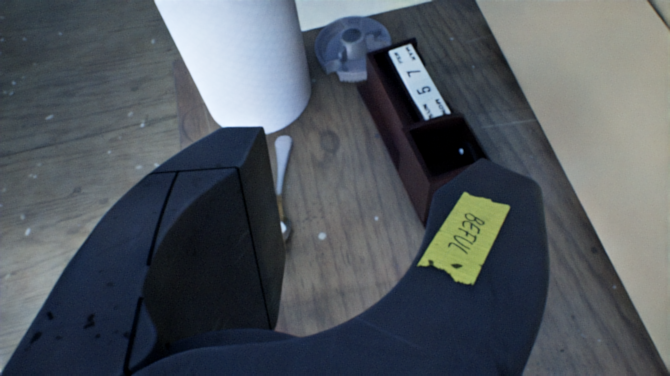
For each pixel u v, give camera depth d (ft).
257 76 1.629
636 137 1.469
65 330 0.290
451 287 0.302
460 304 0.292
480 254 0.325
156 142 5.388
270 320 0.556
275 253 0.561
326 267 1.639
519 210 0.373
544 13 1.752
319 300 1.591
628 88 1.507
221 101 1.746
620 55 1.537
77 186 5.216
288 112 1.858
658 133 1.428
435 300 0.294
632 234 1.420
